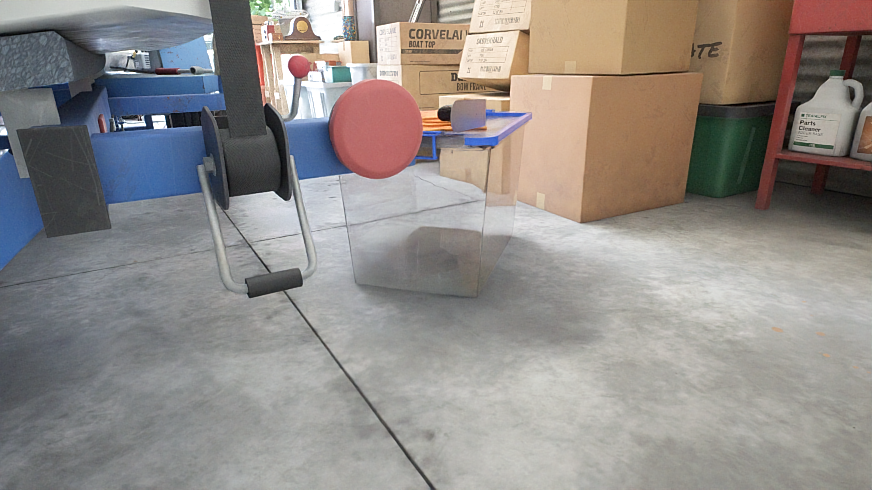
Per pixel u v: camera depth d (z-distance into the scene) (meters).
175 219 1.950
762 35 1.966
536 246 1.601
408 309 1.208
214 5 0.474
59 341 1.094
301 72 0.544
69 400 0.899
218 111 5.209
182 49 2.336
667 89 1.819
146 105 1.501
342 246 1.631
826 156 1.794
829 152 1.787
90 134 0.537
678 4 1.771
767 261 1.452
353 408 0.865
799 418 0.822
